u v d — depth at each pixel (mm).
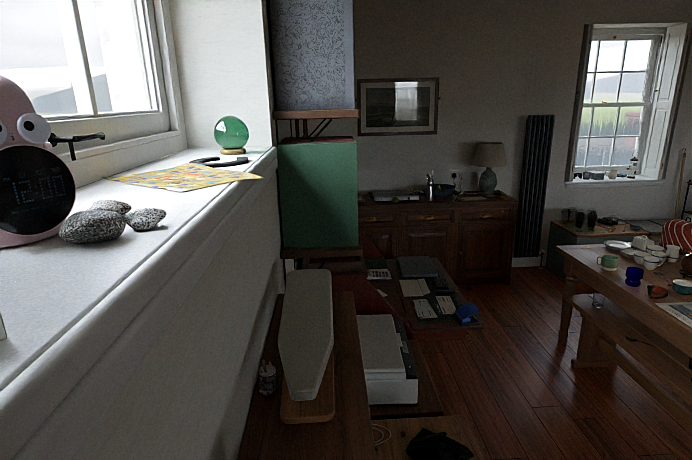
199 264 492
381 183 4448
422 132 4298
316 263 1955
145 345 344
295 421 777
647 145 4696
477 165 4149
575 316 3694
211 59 1217
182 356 474
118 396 332
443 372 2986
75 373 254
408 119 4261
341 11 1290
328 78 1345
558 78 4226
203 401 543
